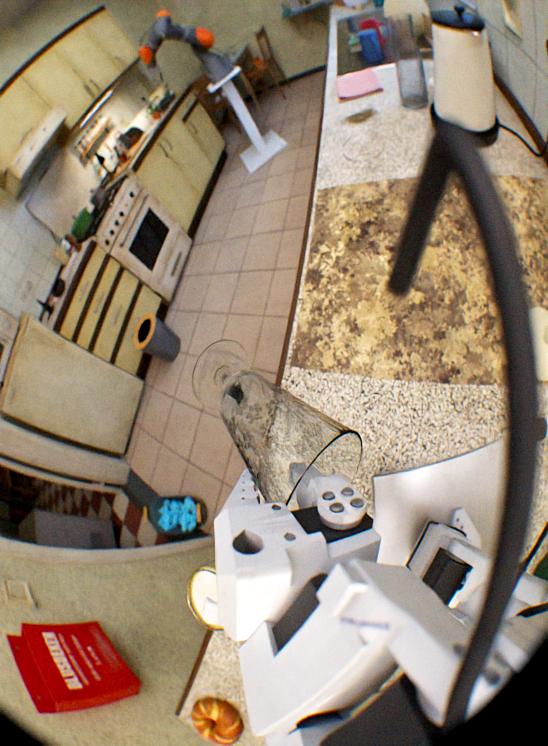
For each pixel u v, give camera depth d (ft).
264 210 6.667
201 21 8.191
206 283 6.725
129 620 1.269
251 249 6.293
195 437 4.876
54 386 4.236
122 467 5.306
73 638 0.684
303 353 1.250
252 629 0.173
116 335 5.641
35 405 3.835
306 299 1.371
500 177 0.865
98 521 4.364
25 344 3.750
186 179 7.430
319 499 0.296
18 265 4.856
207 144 8.152
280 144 7.595
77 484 4.332
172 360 6.186
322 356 1.185
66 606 1.014
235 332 5.469
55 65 4.137
